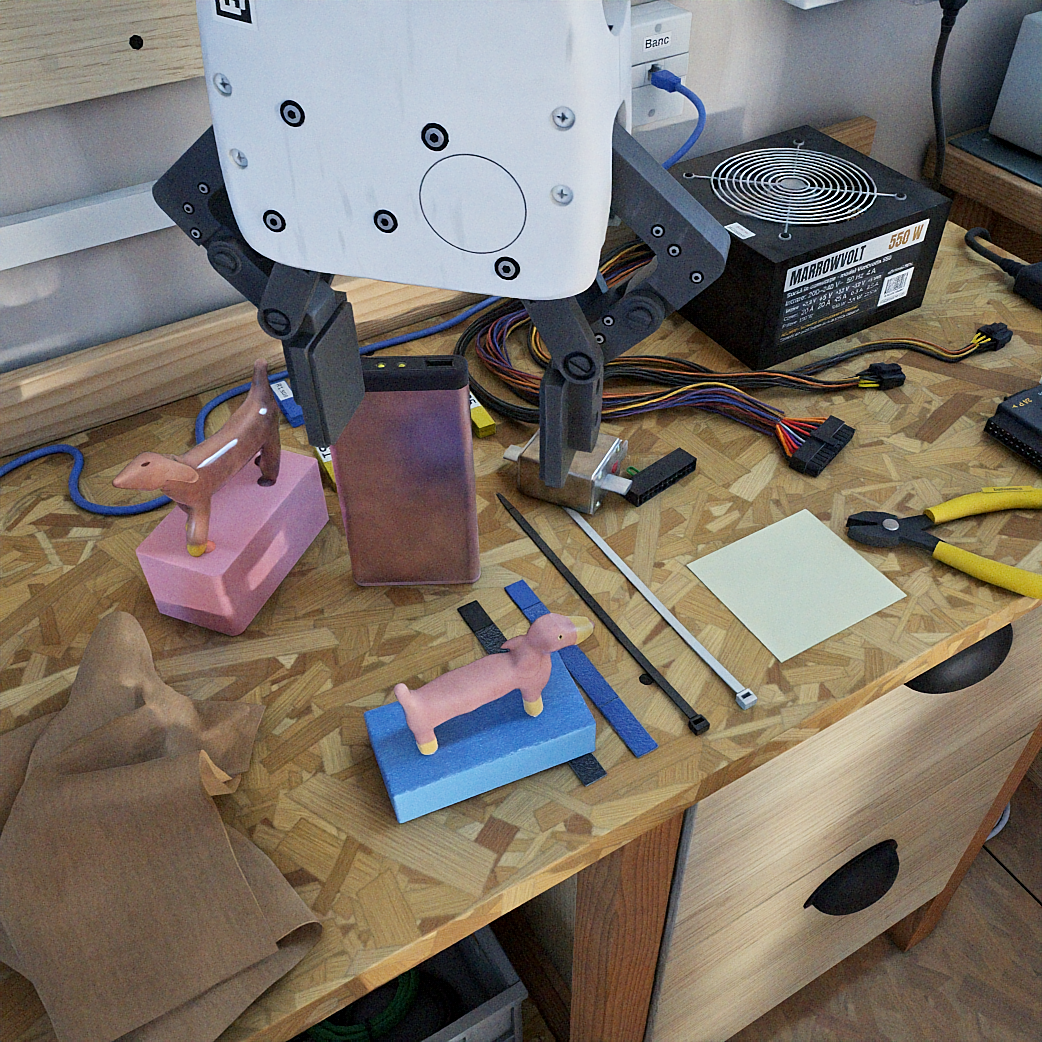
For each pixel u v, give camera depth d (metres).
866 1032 1.167
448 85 0.226
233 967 0.408
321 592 0.579
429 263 0.262
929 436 0.671
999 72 0.991
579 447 0.309
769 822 0.684
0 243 0.598
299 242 0.269
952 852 1.017
